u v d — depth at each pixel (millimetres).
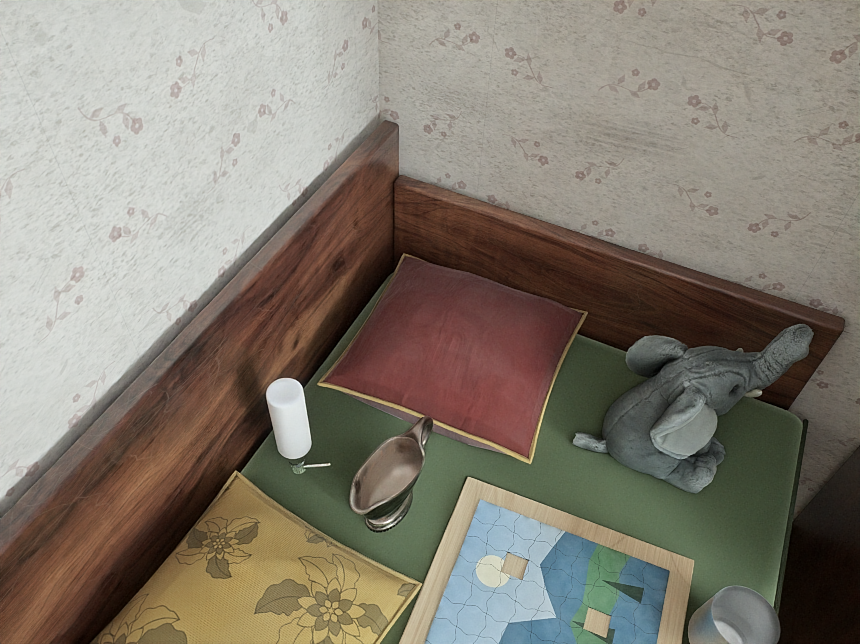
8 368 694
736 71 933
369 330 1149
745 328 1137
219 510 958
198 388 920
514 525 1023
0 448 721
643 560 998
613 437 1065
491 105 1127
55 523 760
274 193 1017
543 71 1050
